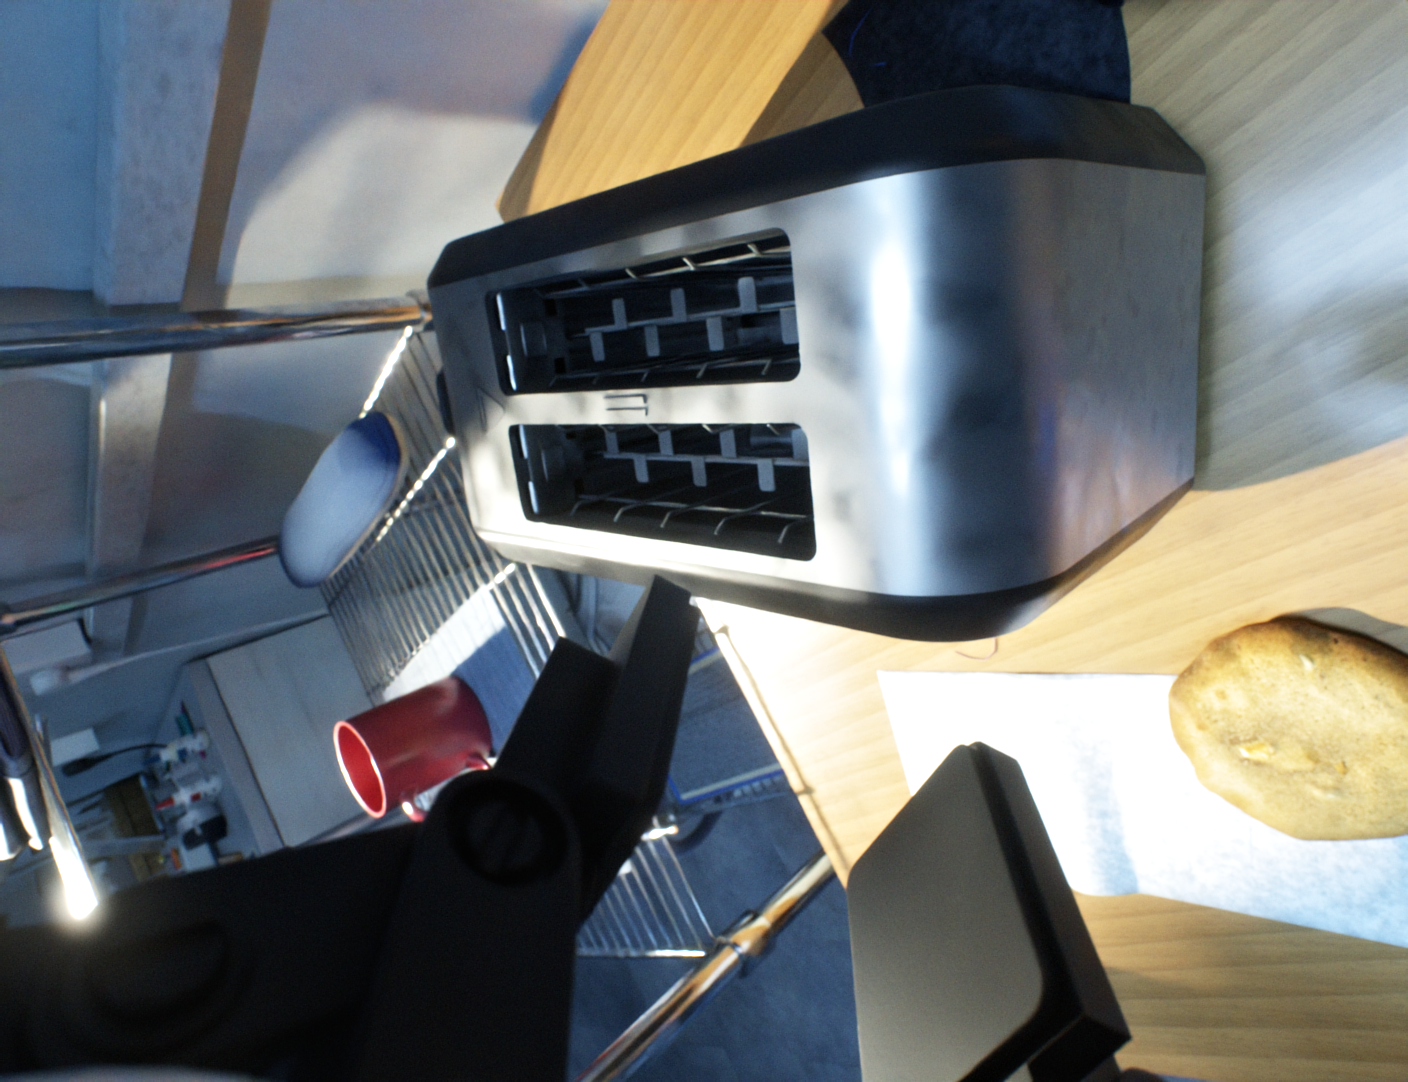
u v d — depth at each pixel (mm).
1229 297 287
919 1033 83
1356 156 255
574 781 71
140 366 520
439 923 50
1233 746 311
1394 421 266
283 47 389
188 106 365
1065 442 202
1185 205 250
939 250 182
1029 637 376
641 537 275
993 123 179
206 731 1325
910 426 195
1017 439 194
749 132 408
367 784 654
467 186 553
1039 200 183
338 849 57
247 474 801
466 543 1518
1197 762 325
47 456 609
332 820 1351
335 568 739
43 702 1167
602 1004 2596
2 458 585
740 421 229
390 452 584
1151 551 329
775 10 380
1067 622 362
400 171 507
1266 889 332
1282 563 298
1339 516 282
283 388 683
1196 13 273
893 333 190
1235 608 313
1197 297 269
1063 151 185
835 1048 1825
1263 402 289
